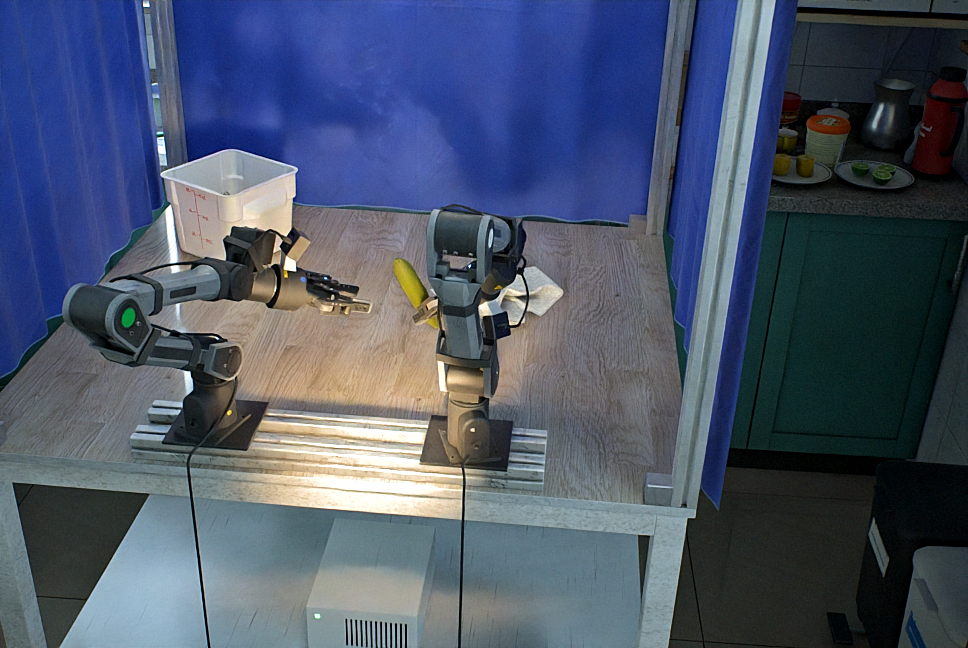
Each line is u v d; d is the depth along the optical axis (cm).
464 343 161.5
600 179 266.7
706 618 271.2
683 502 172.3
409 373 204.9
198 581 242.6
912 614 229.6
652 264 250.2
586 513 175.2
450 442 176.1
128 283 152.8
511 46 251.0
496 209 270.9
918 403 305.7
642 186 264.5
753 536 299.5
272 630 230.3
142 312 149.9
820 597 279.1
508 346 215.0
